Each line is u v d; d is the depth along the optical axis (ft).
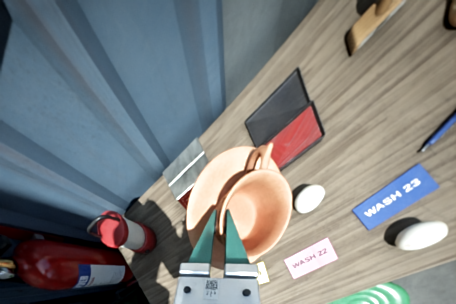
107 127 1.052
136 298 3.074
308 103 1.053
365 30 0.945
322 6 1.008
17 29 0.691
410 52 0.953
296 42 1.058
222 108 1.261
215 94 1.144
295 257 1.293
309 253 1.258
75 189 1.245
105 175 1.340
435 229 0.955
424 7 0.925
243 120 1.208
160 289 1.771
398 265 1.130
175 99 1.114
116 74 0.882
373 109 1.018
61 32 0.687
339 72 1.029
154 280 1.768
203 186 0.624
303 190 1.103
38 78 0.793
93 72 0.797
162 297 1.787
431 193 1.022
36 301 2.740
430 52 0.938
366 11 0.937
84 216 1.626
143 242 1.478
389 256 1.132
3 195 1.136
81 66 0.768
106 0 0.724
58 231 1.572
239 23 0.985
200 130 1.406
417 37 0.941
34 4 0.630
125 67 0.885
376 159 1.053
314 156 1.132
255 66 1.212
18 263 1.213
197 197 0.638
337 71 1.030
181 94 1.107
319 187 1.066
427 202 1.033
